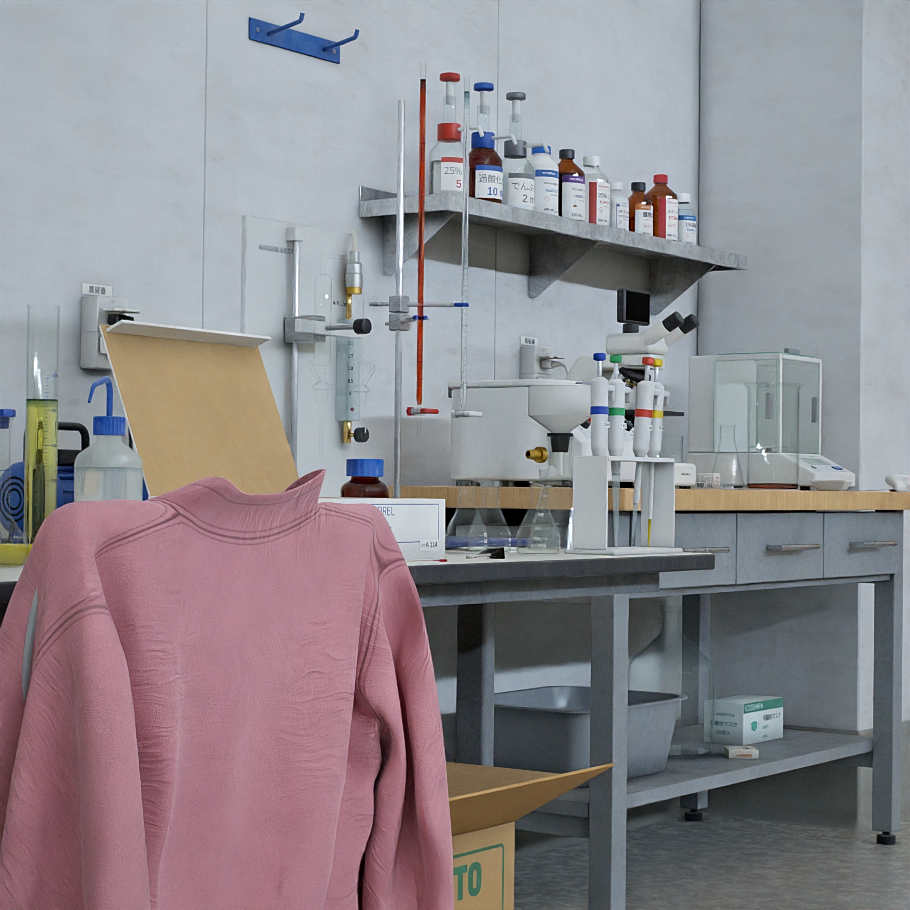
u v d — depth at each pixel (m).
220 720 1.848
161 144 3.601
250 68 3.793
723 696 5.107
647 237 4.533
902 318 5.093
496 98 4.447
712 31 5.161
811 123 4.990
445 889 1.994
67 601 1.704
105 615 1.704
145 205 3.569
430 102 4.250
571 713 3.827
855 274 4.912
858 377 4.902
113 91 3.505
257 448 2.857
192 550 1.812
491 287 4.432
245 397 2.882
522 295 4.530
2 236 3.303
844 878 4.239
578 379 4.234
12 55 3.319
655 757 4.052
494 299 4.441
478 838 2.834
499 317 4.457
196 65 3.674
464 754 3.323
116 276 3.512
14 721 1.734
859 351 4.902
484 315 4.410
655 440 3.175
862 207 4.906
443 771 2.012
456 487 3.835
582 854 4.488
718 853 4.518
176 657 1.796
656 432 3.176
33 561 1.732
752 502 4.003
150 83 3.579
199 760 1.840
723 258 4.821
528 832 4.536
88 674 1.675
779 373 4.625
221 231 3.729
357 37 3.910
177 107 3.634
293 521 1.912
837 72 4.950
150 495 2.621
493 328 4.438
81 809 1.659
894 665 4.645
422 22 4.227
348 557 1.975
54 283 3.395
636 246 4.495
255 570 1.877
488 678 3.310
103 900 1.635
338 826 1.988
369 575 2.036
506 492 3.765
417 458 4.214
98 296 3.421
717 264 4.818
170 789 1.780
